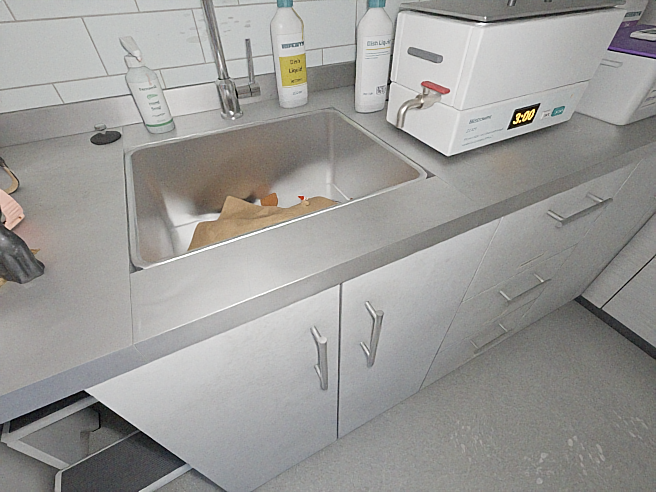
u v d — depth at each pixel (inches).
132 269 15.37
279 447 28.41
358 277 16.79
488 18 16.39
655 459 38.33
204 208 30.31
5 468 27.64
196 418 18.14
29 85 23.48
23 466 29.53
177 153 26.01
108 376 12.43
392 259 16.89
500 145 23.78
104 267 14.97
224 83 26.41
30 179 21.09
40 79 23.55
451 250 19.90
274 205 31.04
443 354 34.77
